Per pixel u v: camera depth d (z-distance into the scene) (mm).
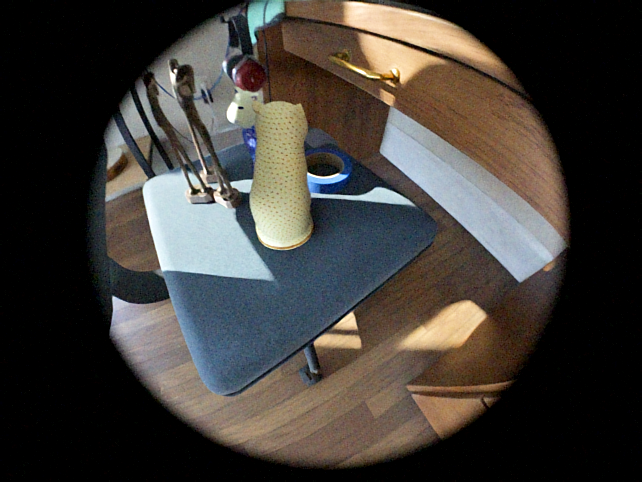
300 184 263
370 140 1179
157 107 238
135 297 291
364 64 245
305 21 305
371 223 354
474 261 855
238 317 255
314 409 544
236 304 265
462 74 154
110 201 985
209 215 351
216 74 888
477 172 827
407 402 557
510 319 481
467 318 711
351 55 256
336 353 639
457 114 174
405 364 622
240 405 537
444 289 777
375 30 189
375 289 336
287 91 765
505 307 620
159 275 350
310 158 426
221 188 357
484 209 849
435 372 520
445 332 682
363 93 929
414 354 640
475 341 534
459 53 134
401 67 202
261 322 253
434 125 200
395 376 601
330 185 377
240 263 300
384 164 1229
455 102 171
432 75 178
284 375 595
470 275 815
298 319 260
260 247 318
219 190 357
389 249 325
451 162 920
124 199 995
